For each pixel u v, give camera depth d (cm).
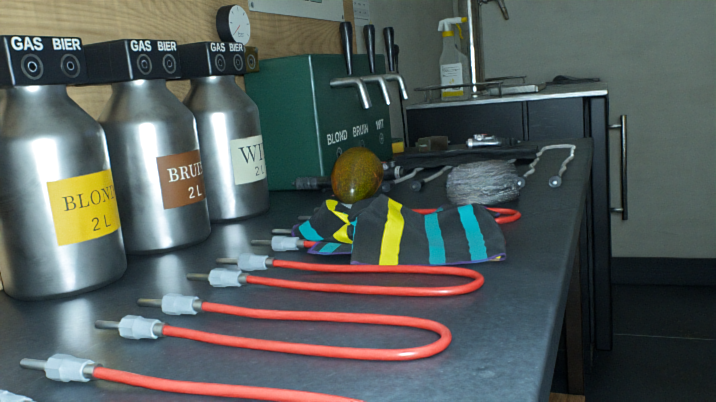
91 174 59.3
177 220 72.1
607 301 183.5
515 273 53.1
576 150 120.3
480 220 62.6
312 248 64.4
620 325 230.9
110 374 39.0
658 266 265.2
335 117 107.7
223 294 55.2
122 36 79.4
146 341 46.2
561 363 192.5
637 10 249.0
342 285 52.4
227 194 84.7
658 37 248.3
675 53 247.3
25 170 55.9
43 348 46.8
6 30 64.2
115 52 68.5
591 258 183.7
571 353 142.9
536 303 46.1
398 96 202.2
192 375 39.8
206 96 83.6
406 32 211.3
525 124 181.3
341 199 87.8
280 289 55.0
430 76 238.2
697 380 187.7
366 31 112.8
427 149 140.0
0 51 54.5
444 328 41.5
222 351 43.1
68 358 40.5
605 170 176.1
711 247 257.3
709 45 242.6
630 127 258.9
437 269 54.6
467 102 185.9
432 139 139.0
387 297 50.4
